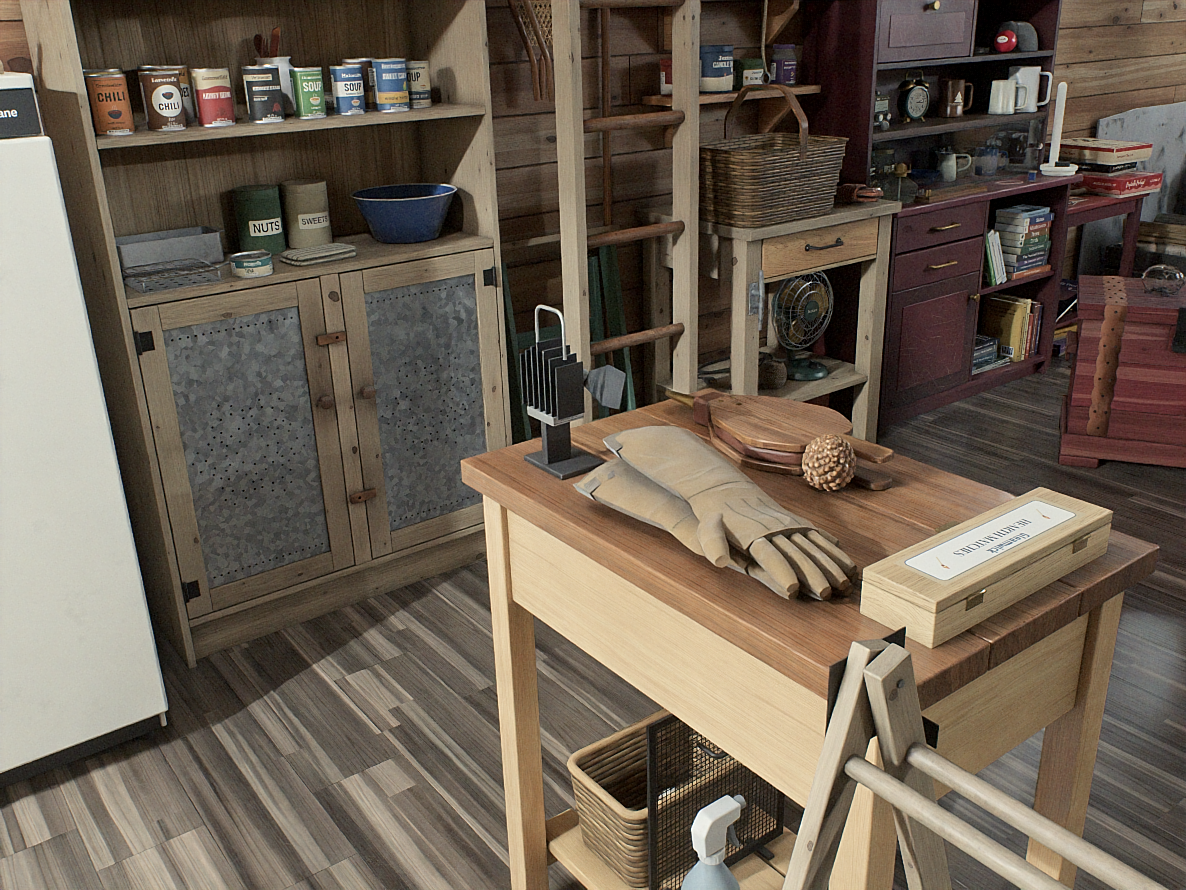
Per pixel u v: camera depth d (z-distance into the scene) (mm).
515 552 1464
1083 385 3274
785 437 1386
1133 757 2063
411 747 2166
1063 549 1097
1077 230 4835
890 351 3578
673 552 1193
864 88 3370
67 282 1816
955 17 3487
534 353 1376
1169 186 5137
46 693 1988
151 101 2155
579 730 2199
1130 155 4256
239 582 2472
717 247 3094
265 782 2080
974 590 1013
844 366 3550
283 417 2431
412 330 2566
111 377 2370
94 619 2003
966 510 1267
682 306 2939
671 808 1562
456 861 1868
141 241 2455
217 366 2308
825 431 1401
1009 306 4073
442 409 2678
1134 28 4662
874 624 1040
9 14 2204
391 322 2527
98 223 2113
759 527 1108
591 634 1352
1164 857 1821
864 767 734
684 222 2849
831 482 1303
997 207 4184
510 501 1379
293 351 2402
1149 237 4746
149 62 2371
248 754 2162
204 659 2495
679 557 1181
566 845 1685
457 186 2701
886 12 3296
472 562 2897
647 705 2271
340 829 1952
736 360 3115
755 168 2870
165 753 2174
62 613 1965
